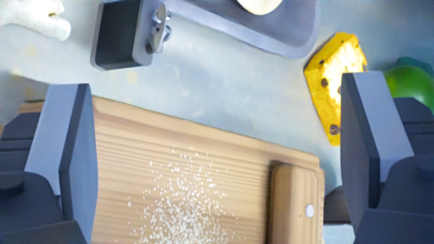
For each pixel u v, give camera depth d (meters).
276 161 0.792
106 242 0.659
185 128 0.719
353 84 0.198
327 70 0.960
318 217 0.789
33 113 0.203
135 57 0.744
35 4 0.713
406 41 1.104
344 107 0.204
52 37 0.745
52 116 0.191
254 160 0.773
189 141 0.721
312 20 0.939
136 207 0.680
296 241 0.767
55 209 0.160
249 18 0.909
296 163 0.811
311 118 0.971
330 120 0.974
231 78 0.889
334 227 0.988
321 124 0.982
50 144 0.182
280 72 0.940
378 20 1.066
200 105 0.857
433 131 0.190
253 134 0.906
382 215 0.145
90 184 0.201
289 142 0.944
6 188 0.163
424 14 1.134
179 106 0.838
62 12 0.753
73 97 0.198
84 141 0.195
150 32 0.757
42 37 0.737
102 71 0.777
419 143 0.186
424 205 0.157
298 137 0.954
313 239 0.782
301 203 0.773
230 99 0.886
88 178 0.199
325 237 0.976
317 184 0.790
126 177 0.675
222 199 0.744
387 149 0.175
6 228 0.156
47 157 0.178
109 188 0.663
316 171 0.794
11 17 0.701
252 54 0.911
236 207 0.755
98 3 0.779
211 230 0.733
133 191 0.679
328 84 0.959
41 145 0.182
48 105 0.196
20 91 0.720
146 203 0.687
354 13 1.034
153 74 0.818
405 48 1.101
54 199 0.163
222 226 0.742
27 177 0.170
